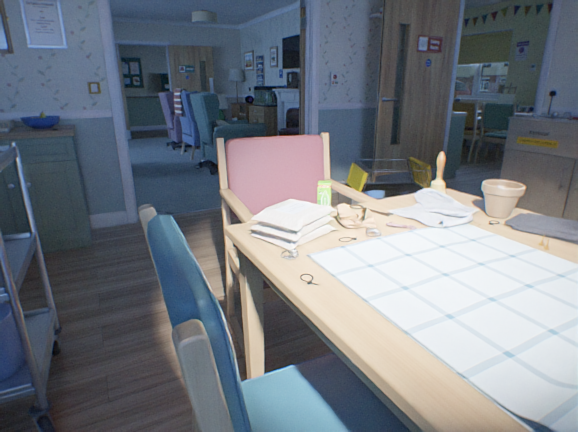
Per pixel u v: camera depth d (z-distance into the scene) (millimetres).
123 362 1614
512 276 761
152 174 5157
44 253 2675
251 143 1677
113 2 6521
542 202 2778
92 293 2161
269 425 760
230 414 420
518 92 6554
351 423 758
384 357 548
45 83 2734
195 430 888
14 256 1309
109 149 3056
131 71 10066
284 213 936
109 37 2829
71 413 1356
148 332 1814
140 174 5160
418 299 687
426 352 558
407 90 3913
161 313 1968
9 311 1233
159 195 4142
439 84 4097
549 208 2740
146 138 8894
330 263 829
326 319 639
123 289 2204
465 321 621
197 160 6142
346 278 766
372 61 3991
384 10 3534
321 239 976
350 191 1636
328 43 3696
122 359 1632
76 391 1456
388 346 571
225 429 378
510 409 449
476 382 493
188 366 338
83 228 2690
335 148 4084
